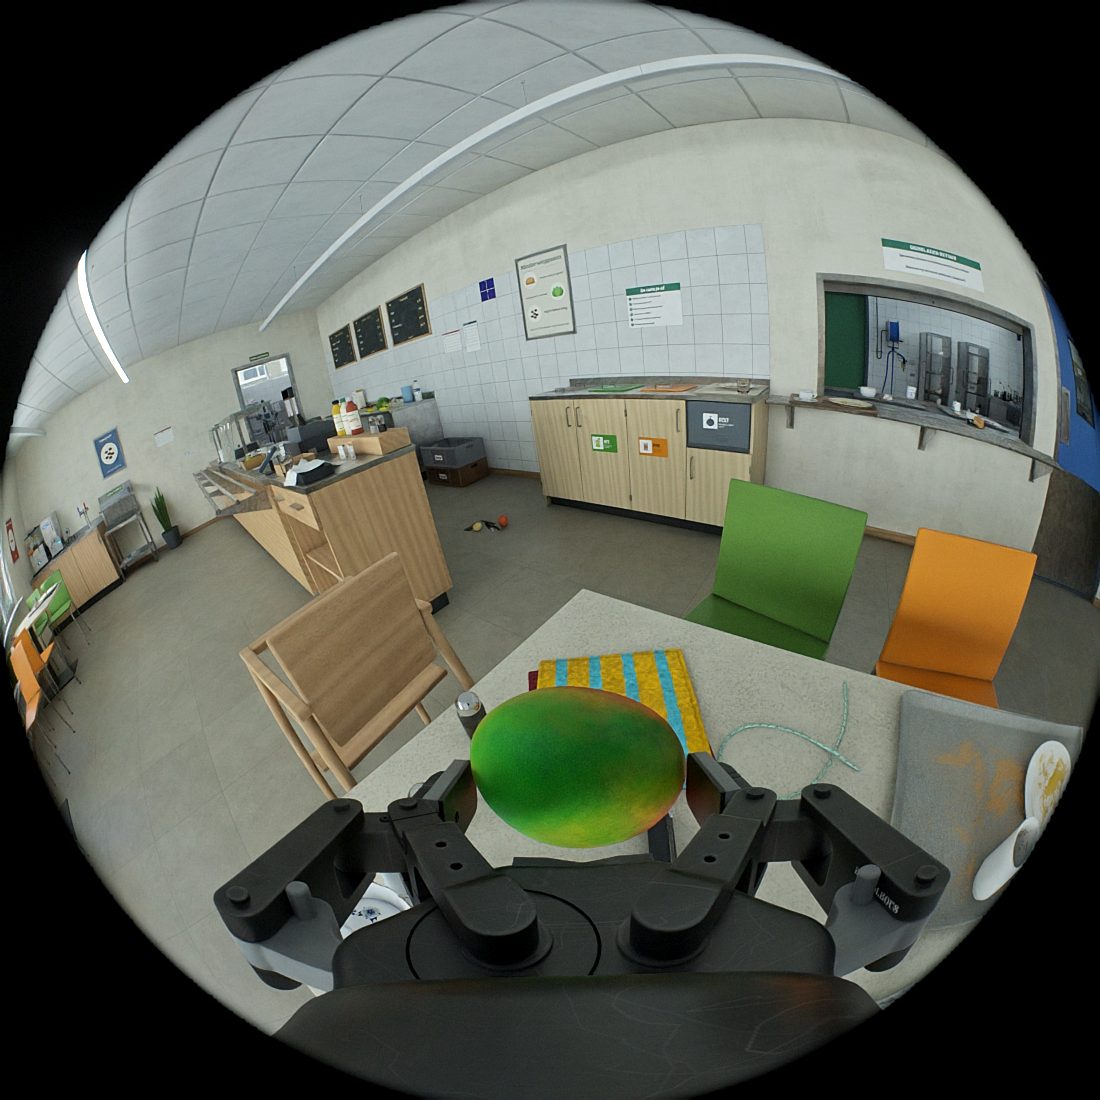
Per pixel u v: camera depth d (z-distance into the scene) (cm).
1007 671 98.9
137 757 113.7
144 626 229.0
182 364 369.8
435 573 198.3
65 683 150.2
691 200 183.4
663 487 246.1
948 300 123.4
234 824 97.0
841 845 5.9
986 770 27.2
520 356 329.4
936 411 177.6
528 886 6.1
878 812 31.4
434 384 417.3
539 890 6.0
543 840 11.4
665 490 246.2
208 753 125.4
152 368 331.5
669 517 261.6
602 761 10.7
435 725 55.2
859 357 482.4
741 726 48.0
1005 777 24.1
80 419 248.7
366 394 519.3
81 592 267.2
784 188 145.8
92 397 257.6
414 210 259.3
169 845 78.6
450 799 10.4
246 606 239.4
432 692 157.8
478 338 346.8
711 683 55.7
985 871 13.6
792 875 29.0
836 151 107.9
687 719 50.1
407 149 154.0
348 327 470.3
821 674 52.4
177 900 57.6
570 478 290.6
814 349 191.1
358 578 65.7
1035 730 25.6
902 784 32.2
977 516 159.8
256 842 92.5
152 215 74.9
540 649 67.9
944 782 29.8
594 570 227.1
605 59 82.6
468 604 212.6
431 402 423.9
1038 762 20.3
